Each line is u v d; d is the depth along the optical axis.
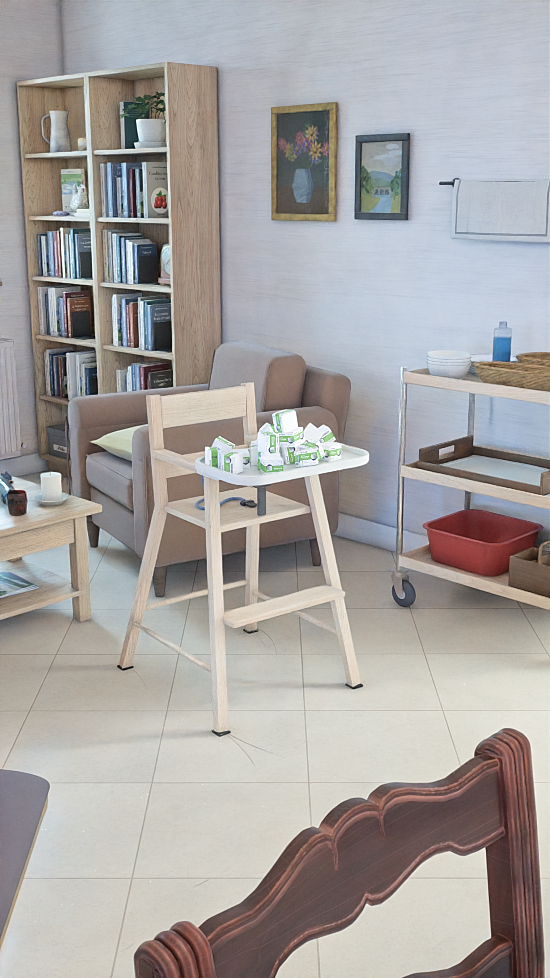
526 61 3.720
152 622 3.820
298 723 3.090
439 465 3.769
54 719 3.120
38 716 3.139
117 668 3.452
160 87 5.010
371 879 0.925
